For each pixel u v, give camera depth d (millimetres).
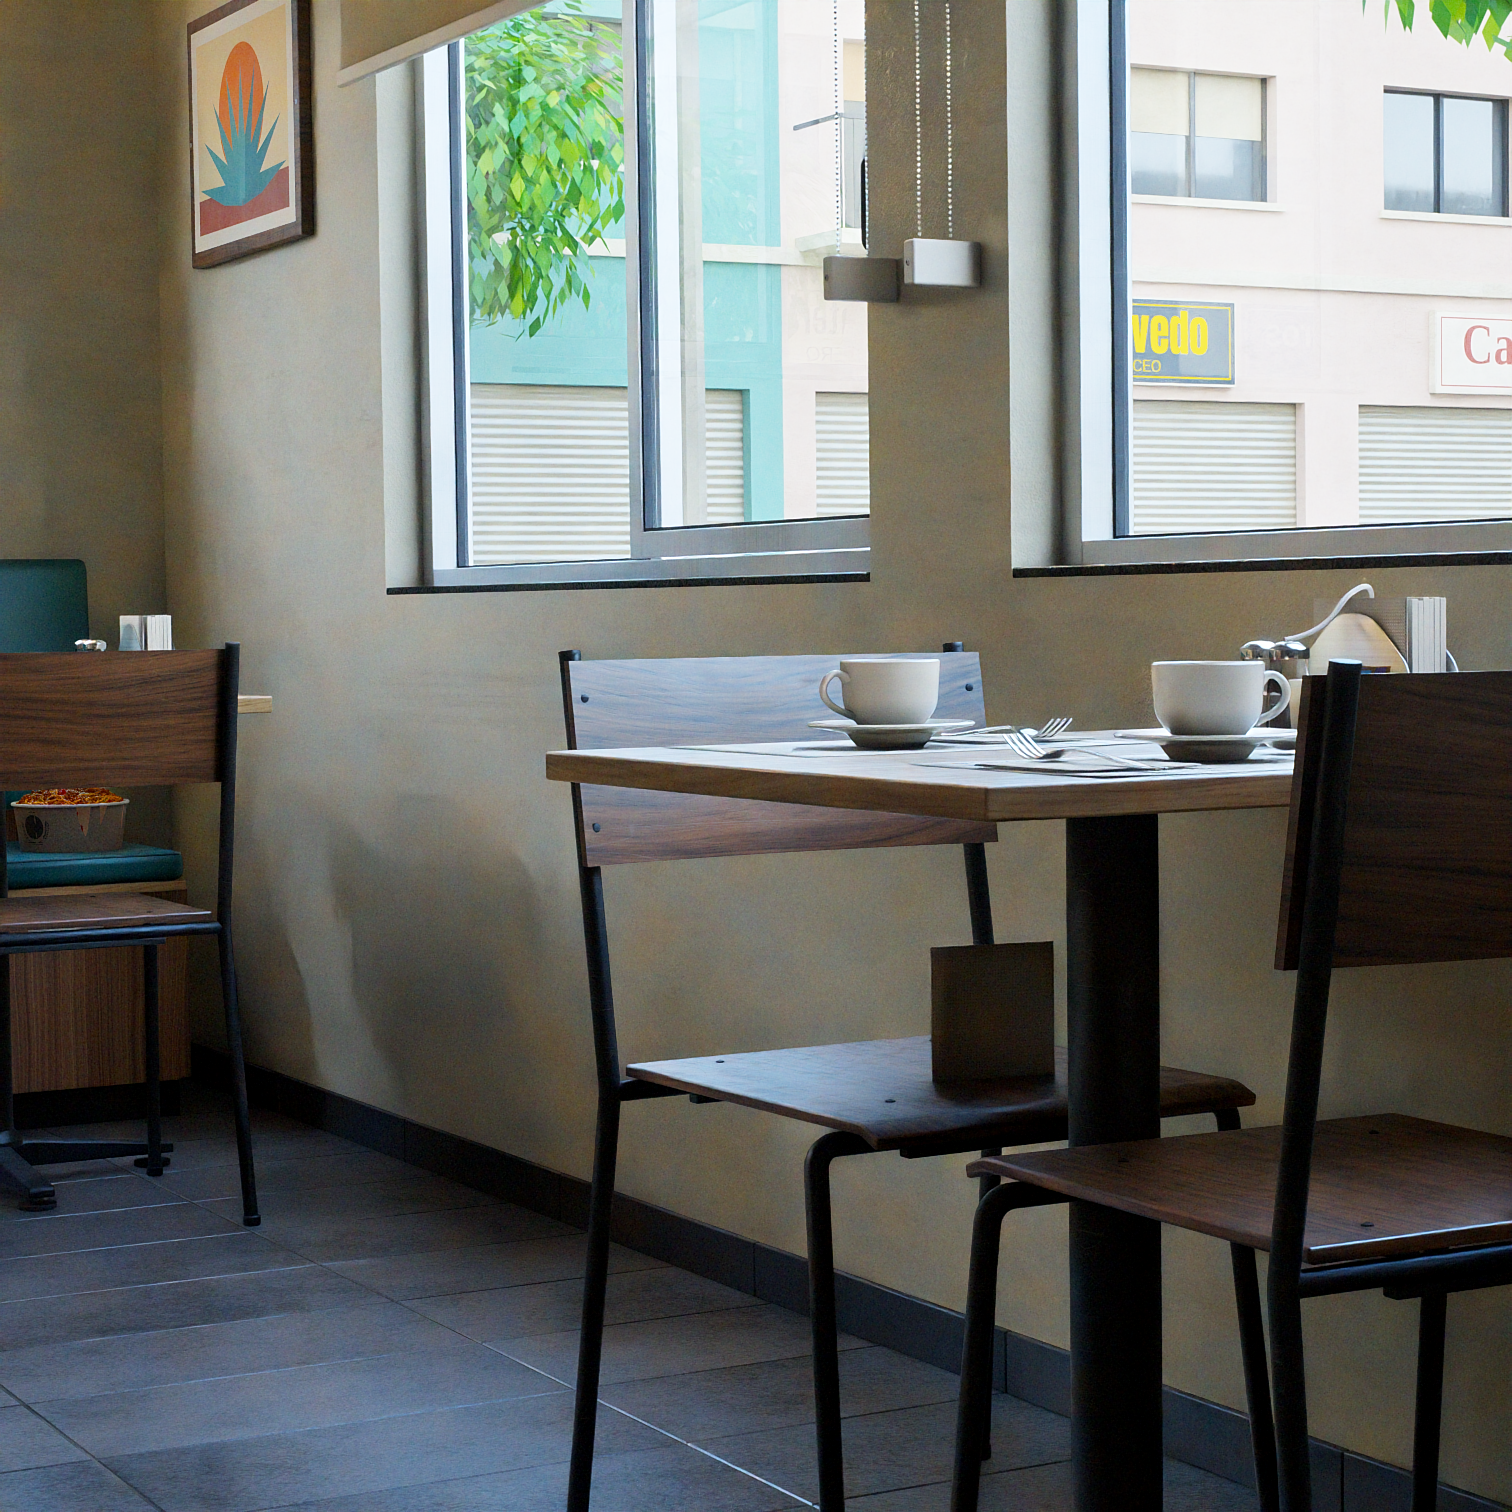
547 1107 4529
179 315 5837
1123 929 2550
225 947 4501
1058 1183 2317
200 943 5857
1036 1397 3414
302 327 5282
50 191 5827
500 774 4633
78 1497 3112
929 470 3562
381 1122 5062
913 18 3559
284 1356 3692
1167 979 3198
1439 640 2668
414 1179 4834
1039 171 3421
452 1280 4100
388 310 4984
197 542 5793
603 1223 2923
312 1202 4657
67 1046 5338
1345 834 2009
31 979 5304
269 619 5471
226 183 5515
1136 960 2554
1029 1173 2352
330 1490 3125
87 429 5877
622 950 4296
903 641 3625
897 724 2664
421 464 5020
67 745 4341
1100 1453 2575
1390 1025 2896
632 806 2951
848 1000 3764
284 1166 4964
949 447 3524
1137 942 2554
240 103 5438
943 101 3510
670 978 4173
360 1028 5161
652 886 4210
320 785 5283
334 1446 3290
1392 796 2014
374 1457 3245
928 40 3533
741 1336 3762
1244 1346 2814
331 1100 5256
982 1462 3195
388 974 5046
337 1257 4256
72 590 5818
